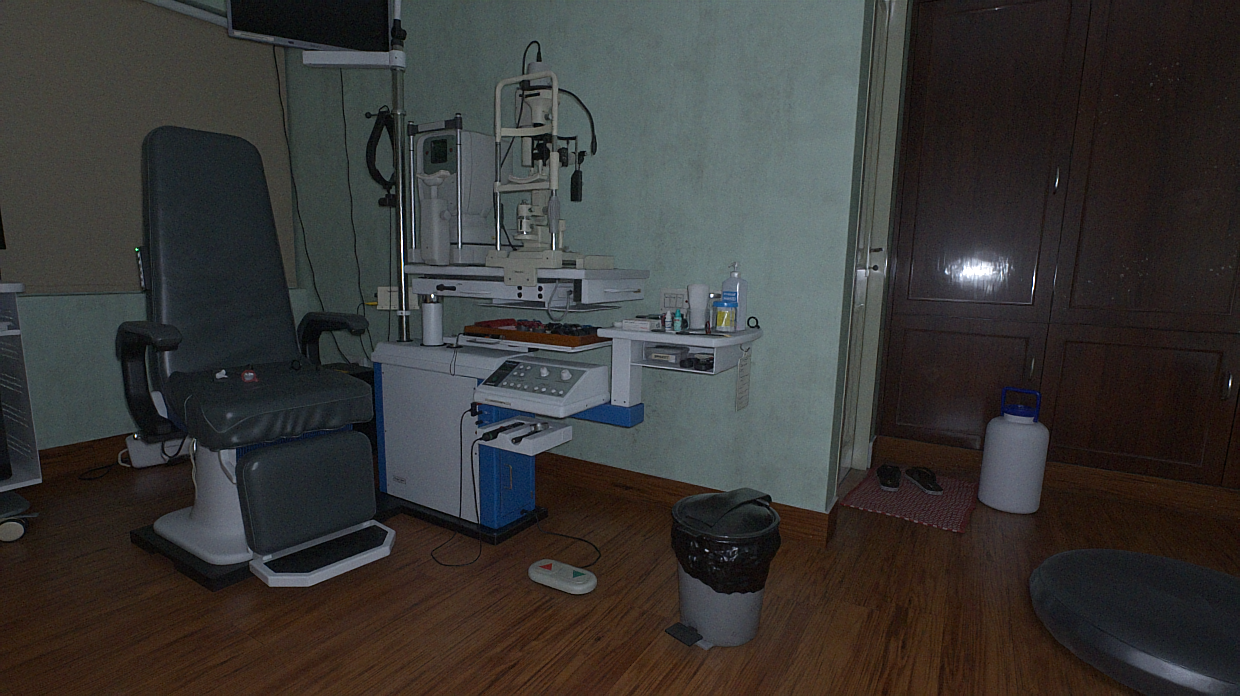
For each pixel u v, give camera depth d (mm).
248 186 1988
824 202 1827
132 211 2606
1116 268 2312
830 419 1903
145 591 1594
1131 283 2295
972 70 2470
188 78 2735
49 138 2344
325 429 1757
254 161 2006
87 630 1420
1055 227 2395
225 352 1924
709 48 1948
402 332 2202
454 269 1961
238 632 1431
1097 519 2219
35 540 1860
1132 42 2202
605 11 2124
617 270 1846
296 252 3286
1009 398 2555
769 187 1908
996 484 2275
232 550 1694
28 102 2279
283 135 3141
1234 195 2115
